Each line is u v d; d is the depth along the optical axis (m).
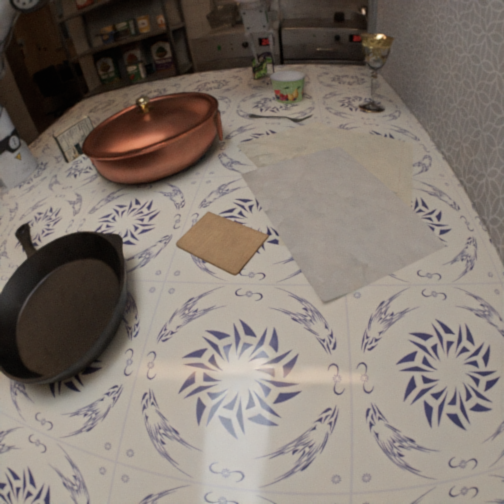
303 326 0.327
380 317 0.323
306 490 0.214
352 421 0.253
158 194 0.518
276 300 0.353
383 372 0.281
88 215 0.506
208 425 0.263
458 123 0.445
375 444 0.234
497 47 0.274
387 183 0.476
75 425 0.261
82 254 0.419
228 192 0.498
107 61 2.072
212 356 0.313
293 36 1.488
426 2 0.441
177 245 0.422
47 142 0.838
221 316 0.345
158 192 0.522
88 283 0.390
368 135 0.593
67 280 0.399
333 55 1.553
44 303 0.373
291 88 0.701
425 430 0.233
